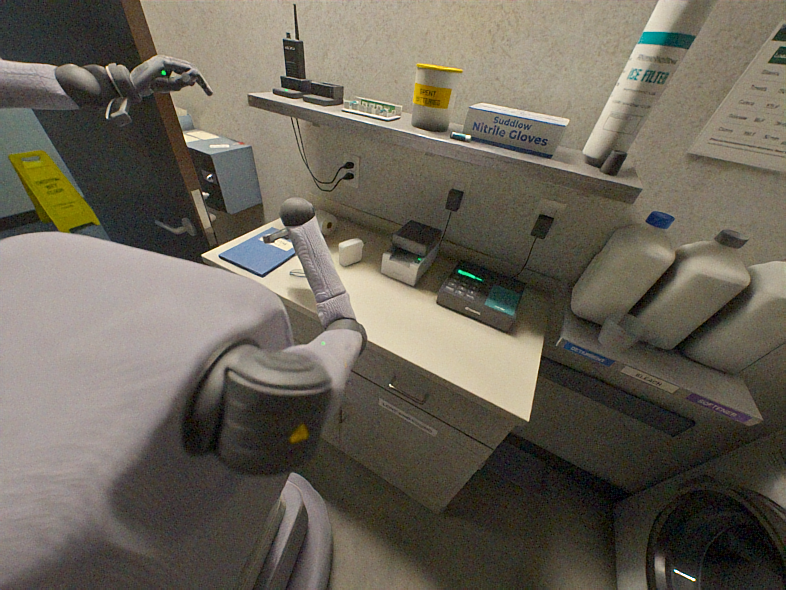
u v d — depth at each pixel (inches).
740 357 26.45
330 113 30.22
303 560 38.79
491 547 47.59
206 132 53.08
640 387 40.06
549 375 45.46
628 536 46.85
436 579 44.02
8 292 11.57
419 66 26.25
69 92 20.83
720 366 27.64
